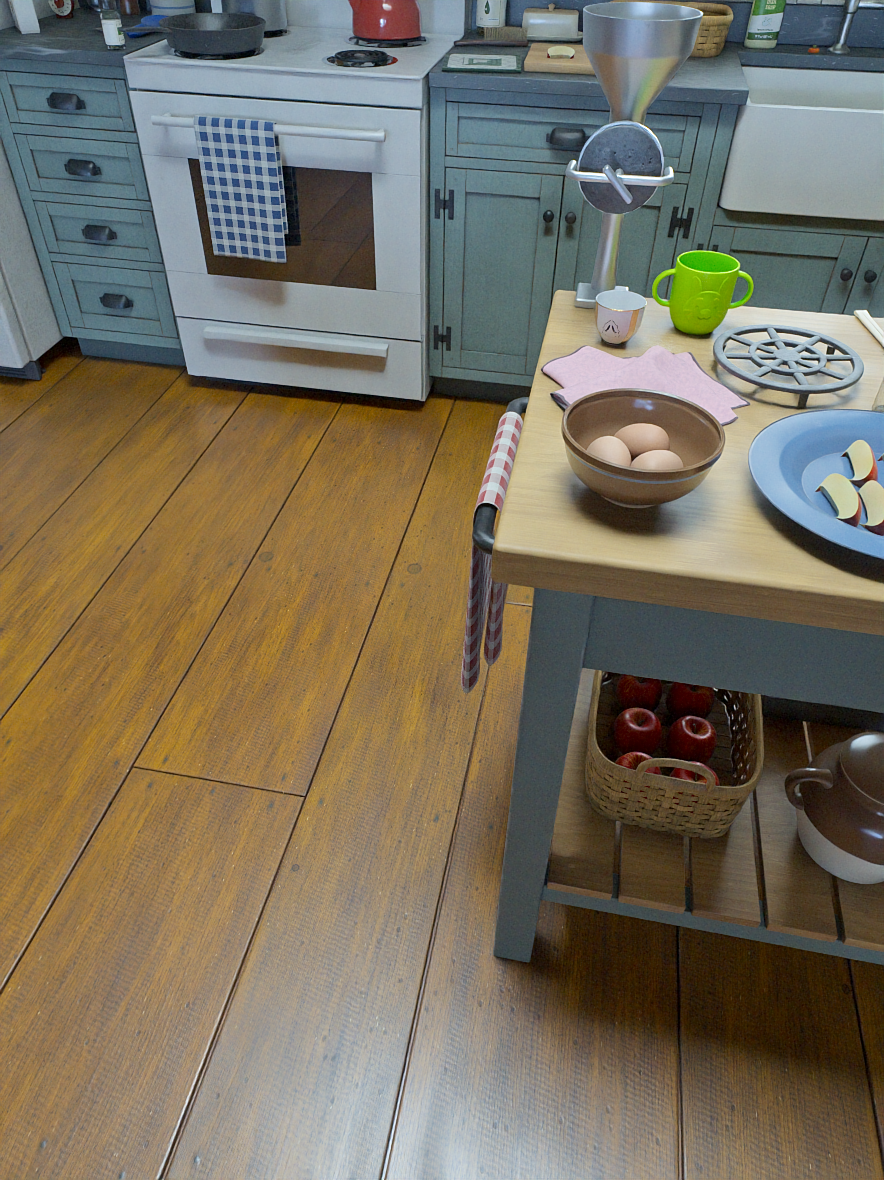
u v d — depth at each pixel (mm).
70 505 2246
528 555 761
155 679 1789
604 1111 1195
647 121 2056
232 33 2081
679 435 840
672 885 1192
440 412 2643
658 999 1311
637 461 785
